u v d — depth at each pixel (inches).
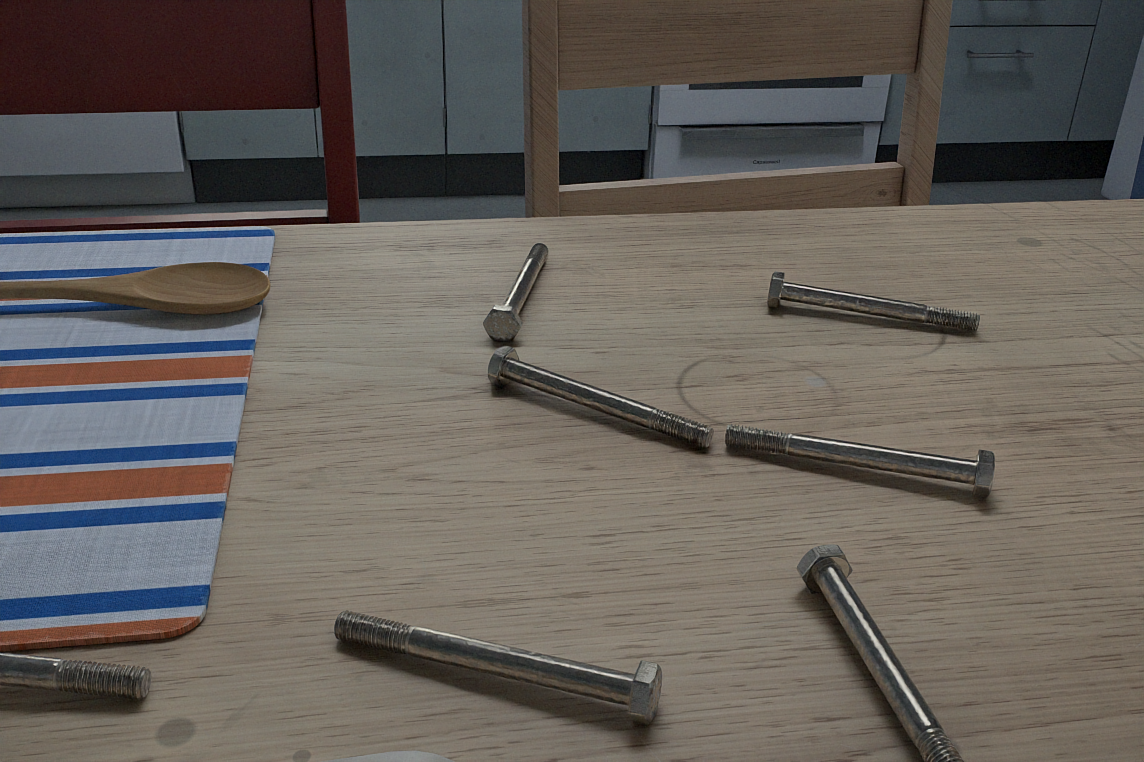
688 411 20.16
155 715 13.63
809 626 15.34
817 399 20.66
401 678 14.28
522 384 20.82
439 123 106.01
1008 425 20.05
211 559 16.01
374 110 104.48
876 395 20.85
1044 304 24.48
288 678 14.22
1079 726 13.91
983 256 26.70
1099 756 13.50
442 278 24.75
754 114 109.15
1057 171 121.77
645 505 17.65
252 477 18.00
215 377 20.47
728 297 24.33
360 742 13.36
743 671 14.56
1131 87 107.86
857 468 18.72
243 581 15.81
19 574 15.61
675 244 26.80
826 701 14.15
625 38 39.53
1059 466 18.95
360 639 14.57
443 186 111.93
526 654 14.03
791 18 40.92
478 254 25.95
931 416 20.25
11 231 36.70
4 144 100.40
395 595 15.65
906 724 13.46
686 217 28.33
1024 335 23.16
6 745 13.17
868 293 24.71
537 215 40.66
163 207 107.77
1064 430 19.96
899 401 20.68
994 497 18.11
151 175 107.03
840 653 14.90
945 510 17.76
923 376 21.53
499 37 103.02
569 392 19.91
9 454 18.14
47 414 19.22
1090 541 17.17
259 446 18.78
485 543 16.71
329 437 19.08
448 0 100.75
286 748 13.25
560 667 13.85
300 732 13.47
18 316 22.33
